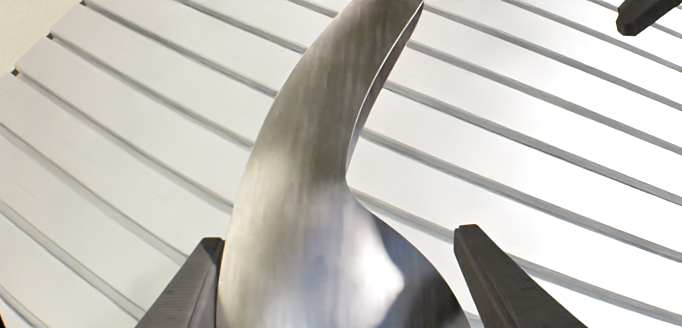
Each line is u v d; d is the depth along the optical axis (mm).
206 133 362
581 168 414
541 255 363
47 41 371
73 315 255
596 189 405
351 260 79
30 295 252
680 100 482
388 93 420
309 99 98
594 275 361
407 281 83
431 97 426
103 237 292
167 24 414
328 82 102
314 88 100
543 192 394
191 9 430
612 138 438
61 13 519
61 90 348
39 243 283
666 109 471
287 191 83
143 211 313
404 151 401
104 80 365
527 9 523
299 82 100
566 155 423
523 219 377
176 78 384
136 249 295
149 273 289
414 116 411
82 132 332
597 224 389
